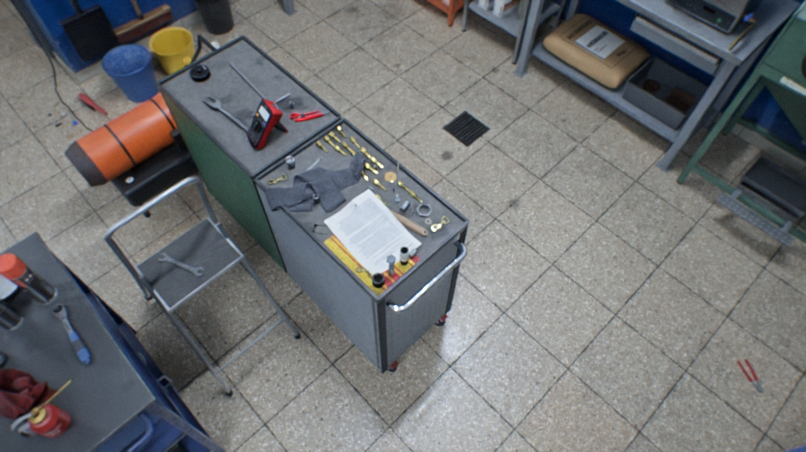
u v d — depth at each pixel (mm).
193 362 2661
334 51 3856
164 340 2719
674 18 2705
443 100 3609
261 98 2318
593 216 3128
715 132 2874
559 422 2521
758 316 2807
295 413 2536
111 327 2229
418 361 2670
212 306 2818
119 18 3597
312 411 2541
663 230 3081
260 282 2451
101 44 3527
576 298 2854
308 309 2812
